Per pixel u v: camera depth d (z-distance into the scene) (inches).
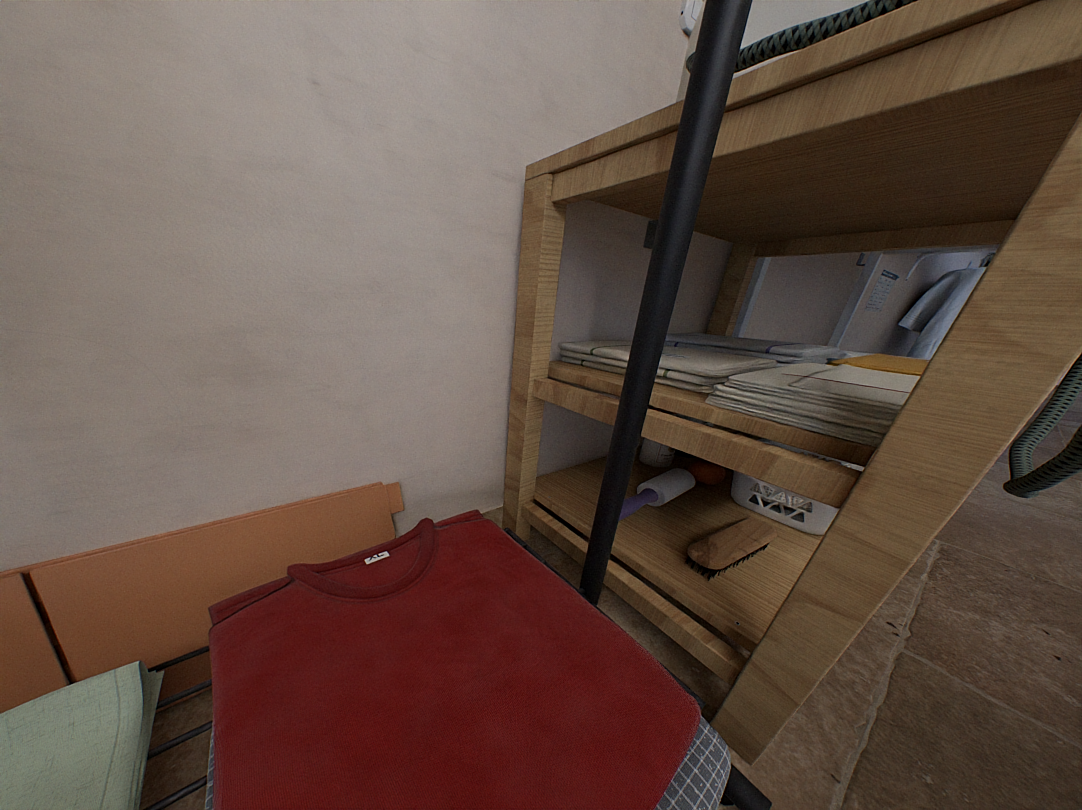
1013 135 10.48
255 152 11.63
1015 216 18.03
